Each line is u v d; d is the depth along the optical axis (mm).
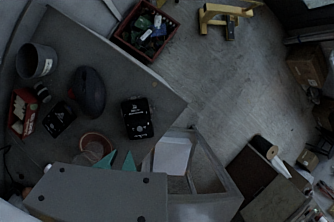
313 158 1376
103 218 85
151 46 905
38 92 301
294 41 1046
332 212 773
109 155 196
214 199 508
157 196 110
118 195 108
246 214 908
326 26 644
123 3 692
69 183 111
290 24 1031
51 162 390
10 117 287
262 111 1379
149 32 830
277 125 1444
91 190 109
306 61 960
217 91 1292
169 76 1232
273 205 769
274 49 1213
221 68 1240
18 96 272
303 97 1382
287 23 1056
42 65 255
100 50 319
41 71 262
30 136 362
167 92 357
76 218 79
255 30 1158
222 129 1395
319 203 1044
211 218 521
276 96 1348
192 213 498
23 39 260
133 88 349
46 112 347
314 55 889
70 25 295
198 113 1334
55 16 282
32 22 255
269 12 1107
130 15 788
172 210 484
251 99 1335
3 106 300
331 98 1193
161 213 94
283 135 1493
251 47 1201
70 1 353
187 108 1315
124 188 116
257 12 1109
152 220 88
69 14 398
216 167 747
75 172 127
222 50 1198
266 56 1229
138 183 123
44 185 101
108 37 833
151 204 102
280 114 1410
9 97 316
